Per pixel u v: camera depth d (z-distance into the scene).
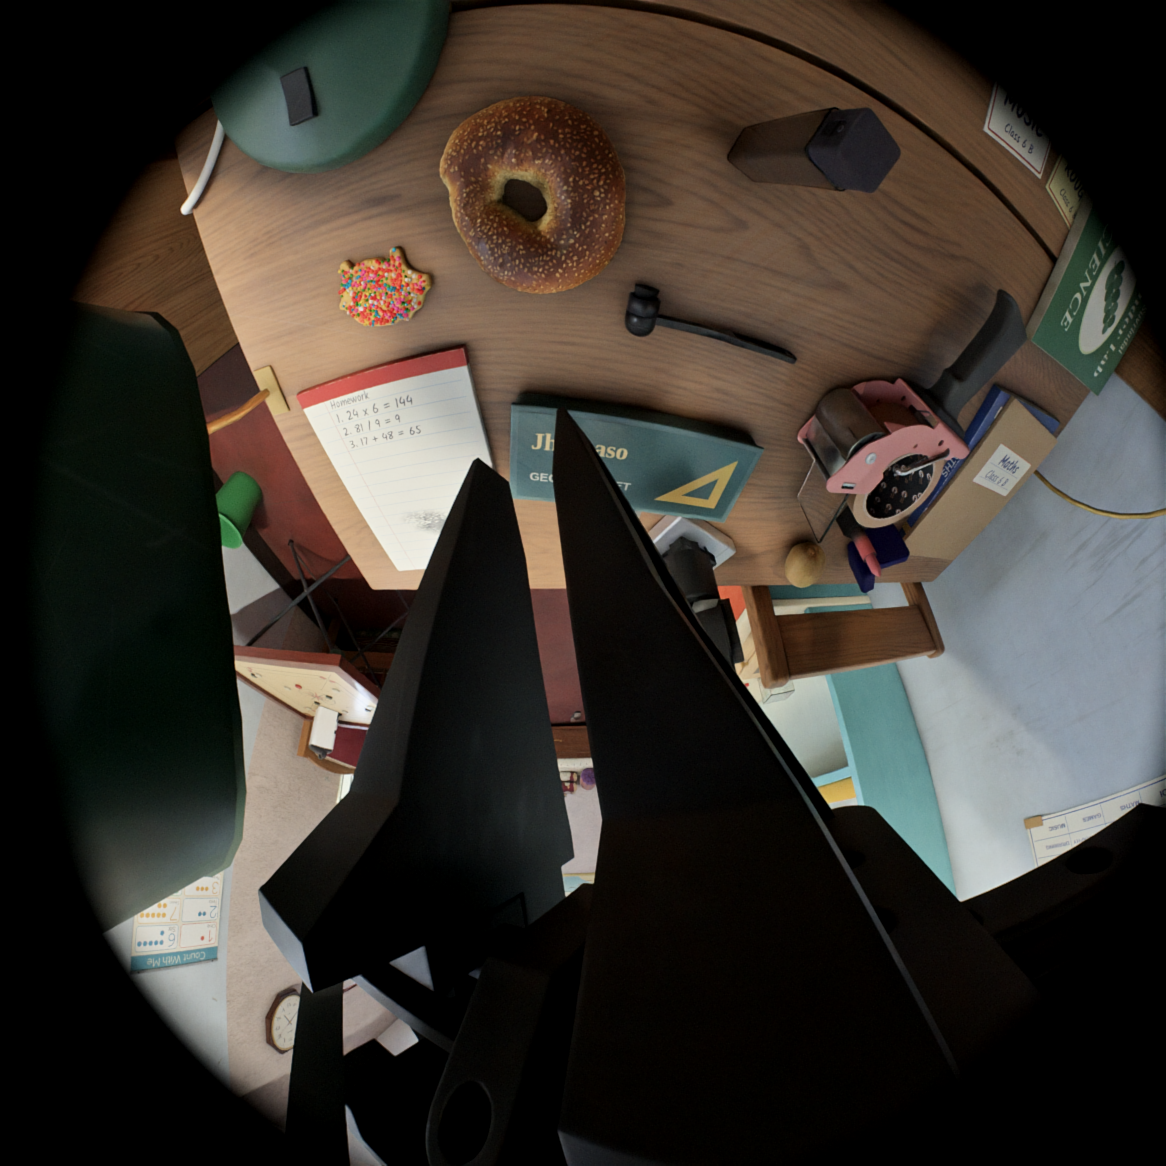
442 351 0.196
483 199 0.121
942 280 0.149
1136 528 0.145
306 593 1.127
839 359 0.214
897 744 0.513
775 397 0.244
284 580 1.408
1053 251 0.092
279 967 0.782
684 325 0.191
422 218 0.135
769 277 0.174
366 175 0.107
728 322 0.200
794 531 0.368
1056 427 0.208
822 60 0.067
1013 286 0.130
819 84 0.078
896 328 0.187
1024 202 0.079
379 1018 1.287
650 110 0.103
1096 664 0.201
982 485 0.283
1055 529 0.272
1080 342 0.128
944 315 0.169
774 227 0.149
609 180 0.117
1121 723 0.150
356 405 0.212
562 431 0.054
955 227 0.117
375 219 0.127
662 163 0.125
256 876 0.884
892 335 0.192
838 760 0.759
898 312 0.177
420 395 0.217
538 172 0.115
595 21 0.065
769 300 0.186
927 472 0.236
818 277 0.169
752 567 0.416
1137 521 0.142
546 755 0.069
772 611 0.440
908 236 0.133
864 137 0.052
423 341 0.194
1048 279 0.111
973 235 0.115
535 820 0.062
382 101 0.071
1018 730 0.317
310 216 0.112
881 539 0.352
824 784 0.616
